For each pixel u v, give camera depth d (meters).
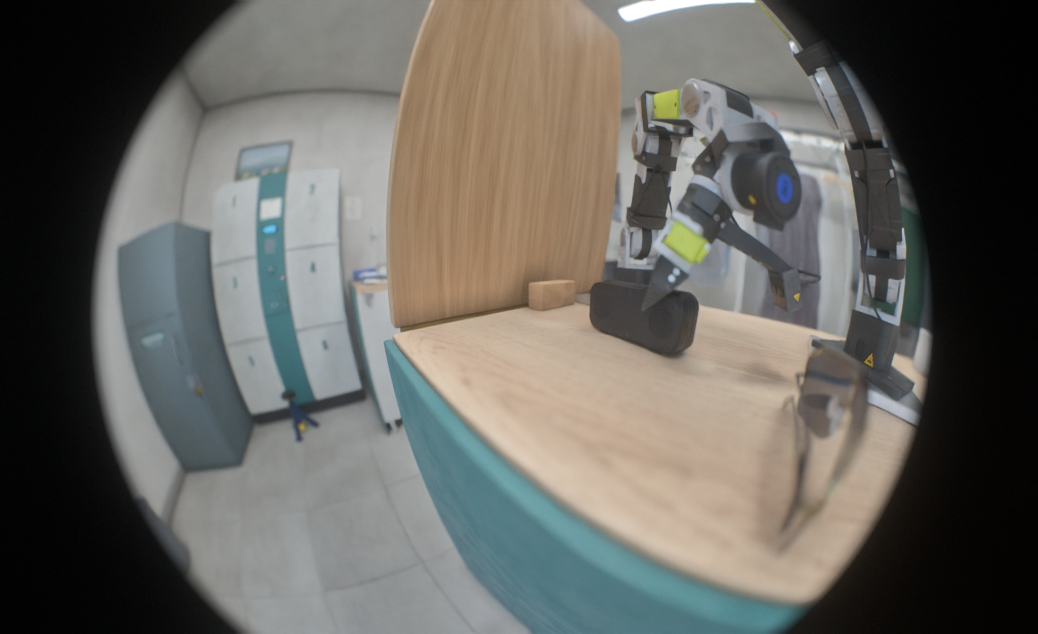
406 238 0.296
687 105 0.127
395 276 0.305
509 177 0.360
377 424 1.316
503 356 0.236
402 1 0.404
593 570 0.054
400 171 0.252
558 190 0.441
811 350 0.138
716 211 0.155
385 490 0.832
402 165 0.250
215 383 0.610
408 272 0.316
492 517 0.119
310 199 1.053
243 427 0.787
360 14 0.387
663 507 0.065
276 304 1.037
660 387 0.161
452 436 0.134
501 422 0.137
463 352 0.247
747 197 0.111
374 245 1.549
